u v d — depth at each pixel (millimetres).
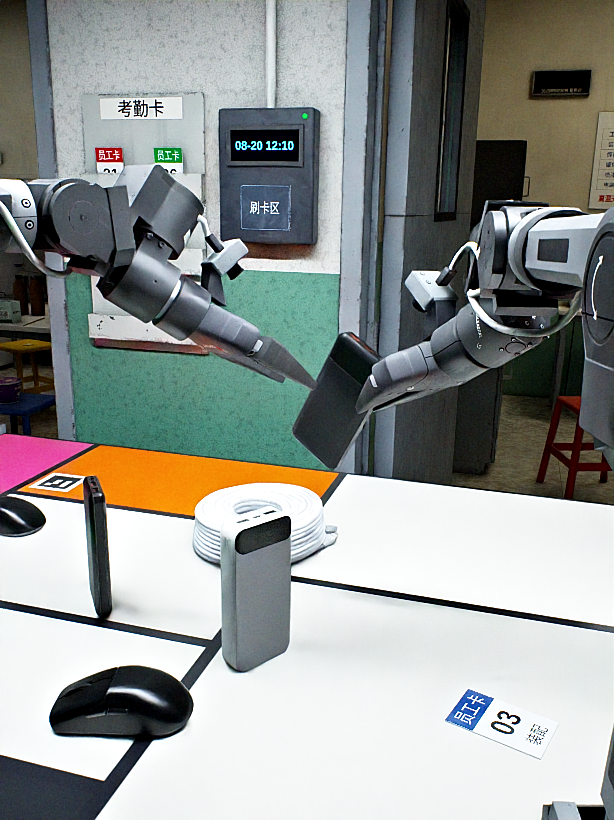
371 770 601
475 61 1955
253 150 1260
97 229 599
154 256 653
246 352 664
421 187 1491
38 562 933
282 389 1406
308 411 798
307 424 804
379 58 1269
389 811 561
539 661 750
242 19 1256
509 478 3790
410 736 641
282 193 1269
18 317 3616
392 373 644
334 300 1336
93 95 1352
